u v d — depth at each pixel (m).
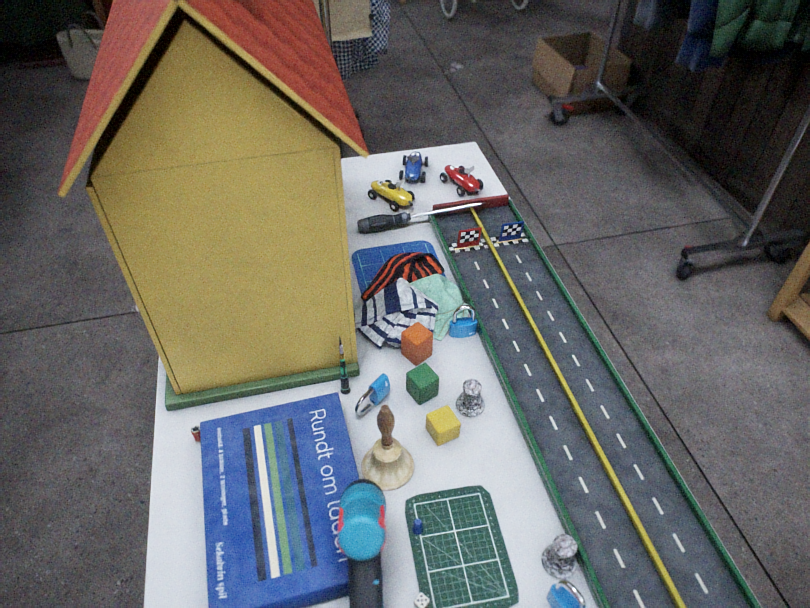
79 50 3.417
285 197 0.803
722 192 2.754
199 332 0.934
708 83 2.740
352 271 1.272
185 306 0.891
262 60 0.663
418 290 1.148
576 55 3.497
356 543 0.699
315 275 0.909
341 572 0.787
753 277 2.352
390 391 1.053
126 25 0.803
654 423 1.879
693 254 2.213
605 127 3.168
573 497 0.902
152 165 0.728
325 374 1.055
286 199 0.805
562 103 3.266
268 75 0.661
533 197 2.724
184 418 1.013
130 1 0.882
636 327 2.165
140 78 0.907
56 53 3.804
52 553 1.590
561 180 2.820
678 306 2.240
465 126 3.172
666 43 2.979
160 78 0.660
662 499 0.899
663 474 0.928
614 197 2.726
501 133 3.122
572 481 0.920
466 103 3.351
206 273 0.859
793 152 1.979
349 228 1.375
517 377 1.060
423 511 0.896
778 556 1.588
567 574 0.826
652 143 3.056
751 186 2.592
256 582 0.778
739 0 1.809
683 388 1.974
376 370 1.086
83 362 2.046
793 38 2.007
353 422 1.008
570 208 2.666
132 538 1.619
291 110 0.721
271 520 0.836
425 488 0.924
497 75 3.599
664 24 2.332
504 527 0.881
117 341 2.113
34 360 2.052
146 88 0.664
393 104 3.341
